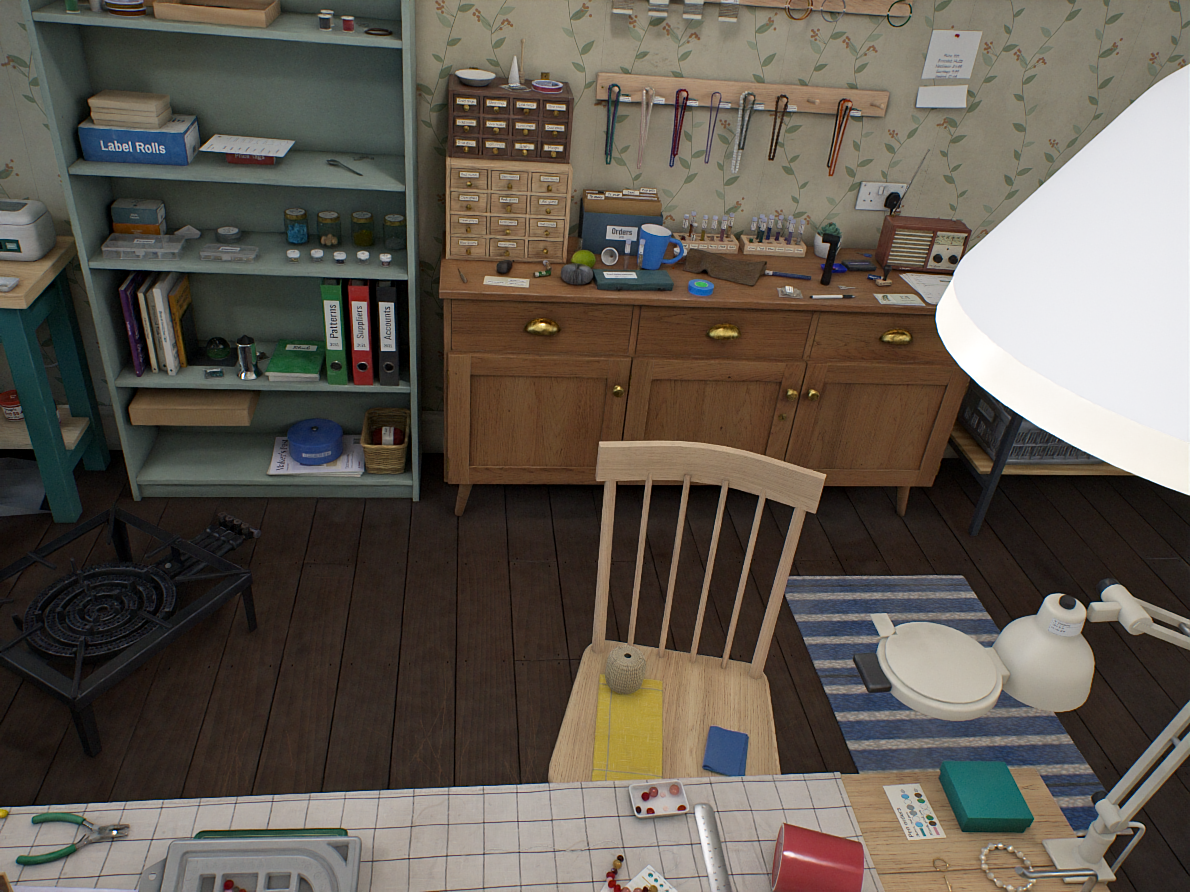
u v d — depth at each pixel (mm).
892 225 2813
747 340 2697
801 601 2769
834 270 2814
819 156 2848
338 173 2500
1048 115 2858
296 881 1082
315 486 2969
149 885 1076
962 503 3282
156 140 2396
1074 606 970
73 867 1130
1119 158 375
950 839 1267
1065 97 2834
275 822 1200
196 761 2142
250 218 2736
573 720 1753
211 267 2525
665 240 2663
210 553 2447
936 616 2766
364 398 3103
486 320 2572
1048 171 2958
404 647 2486
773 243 2900
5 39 2442
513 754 2230
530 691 2397
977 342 401
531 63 2611
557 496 3109
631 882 1172
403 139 2661
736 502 3169
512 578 2750
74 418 2894
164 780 2095
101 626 2280
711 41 2632
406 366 2897
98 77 2490
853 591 2828
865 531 3094
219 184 2674
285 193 2708
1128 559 3093
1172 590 2975
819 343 2729
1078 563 3050
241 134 2606
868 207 2947
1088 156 397
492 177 2546
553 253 2684
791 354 2739
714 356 2715
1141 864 2134
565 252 2686
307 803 1227
